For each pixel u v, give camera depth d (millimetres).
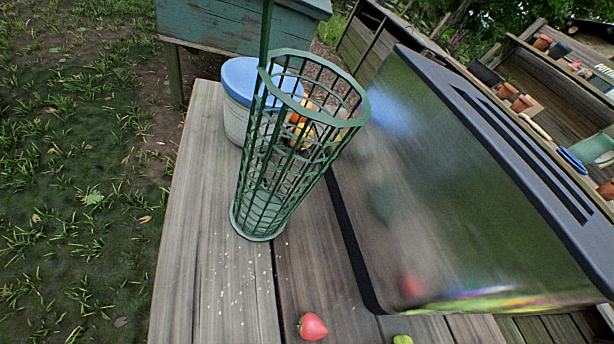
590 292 79
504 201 113
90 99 968
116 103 1026
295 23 677
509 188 111
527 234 102
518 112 1175
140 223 757
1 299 449
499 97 1238
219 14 601
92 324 531
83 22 1274
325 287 220
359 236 236
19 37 980
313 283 218
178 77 1038
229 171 260
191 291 170
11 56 894
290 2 603
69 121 853
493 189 119
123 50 1286
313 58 122
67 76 987
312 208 278
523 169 115
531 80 1384
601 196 836
